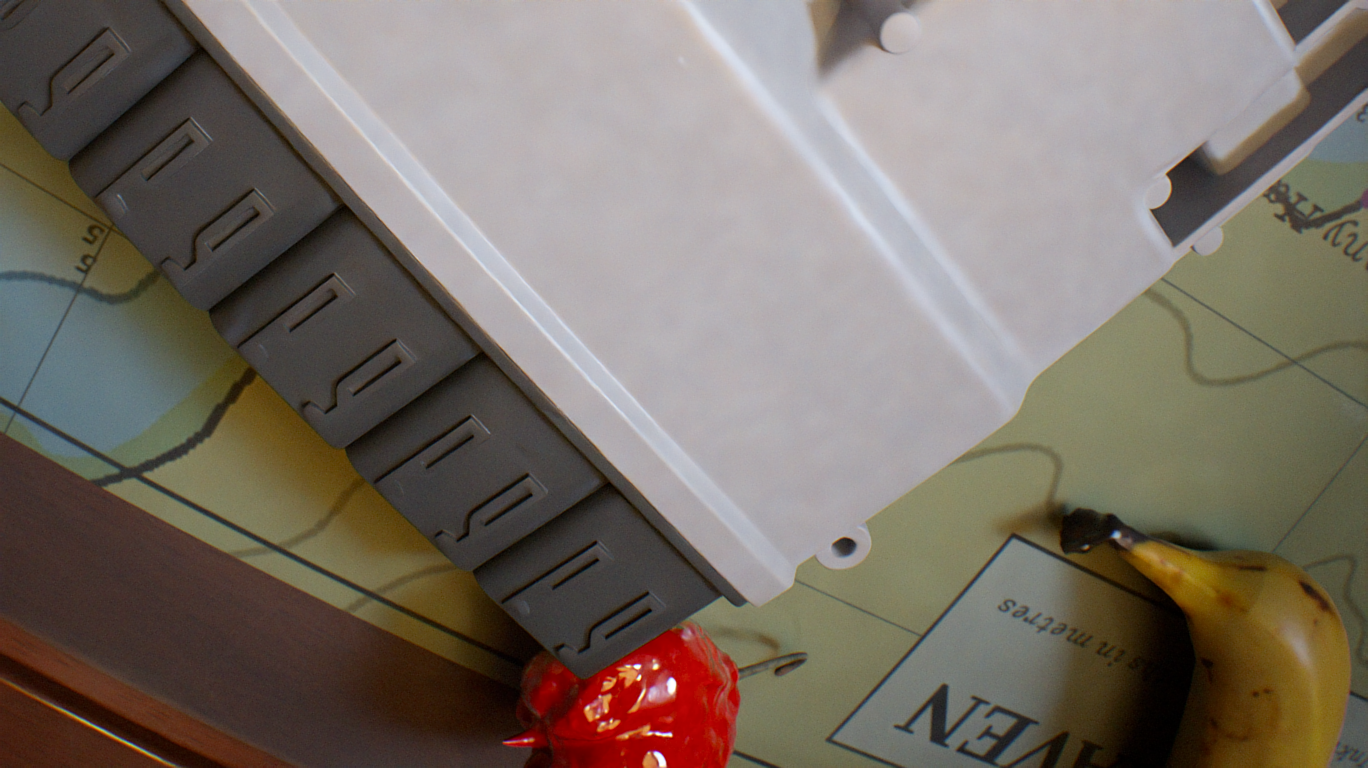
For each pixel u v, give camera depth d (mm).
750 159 207
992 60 209
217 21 199
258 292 214
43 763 296
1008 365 221
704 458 220
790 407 218
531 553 226
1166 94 210
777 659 269
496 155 207
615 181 208
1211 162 224
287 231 210
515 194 208
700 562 224
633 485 219
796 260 211
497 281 210
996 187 214
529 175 208
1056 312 220
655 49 203
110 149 207
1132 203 215
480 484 222
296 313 213
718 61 203
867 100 211
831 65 211
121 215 209
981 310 219
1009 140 212
